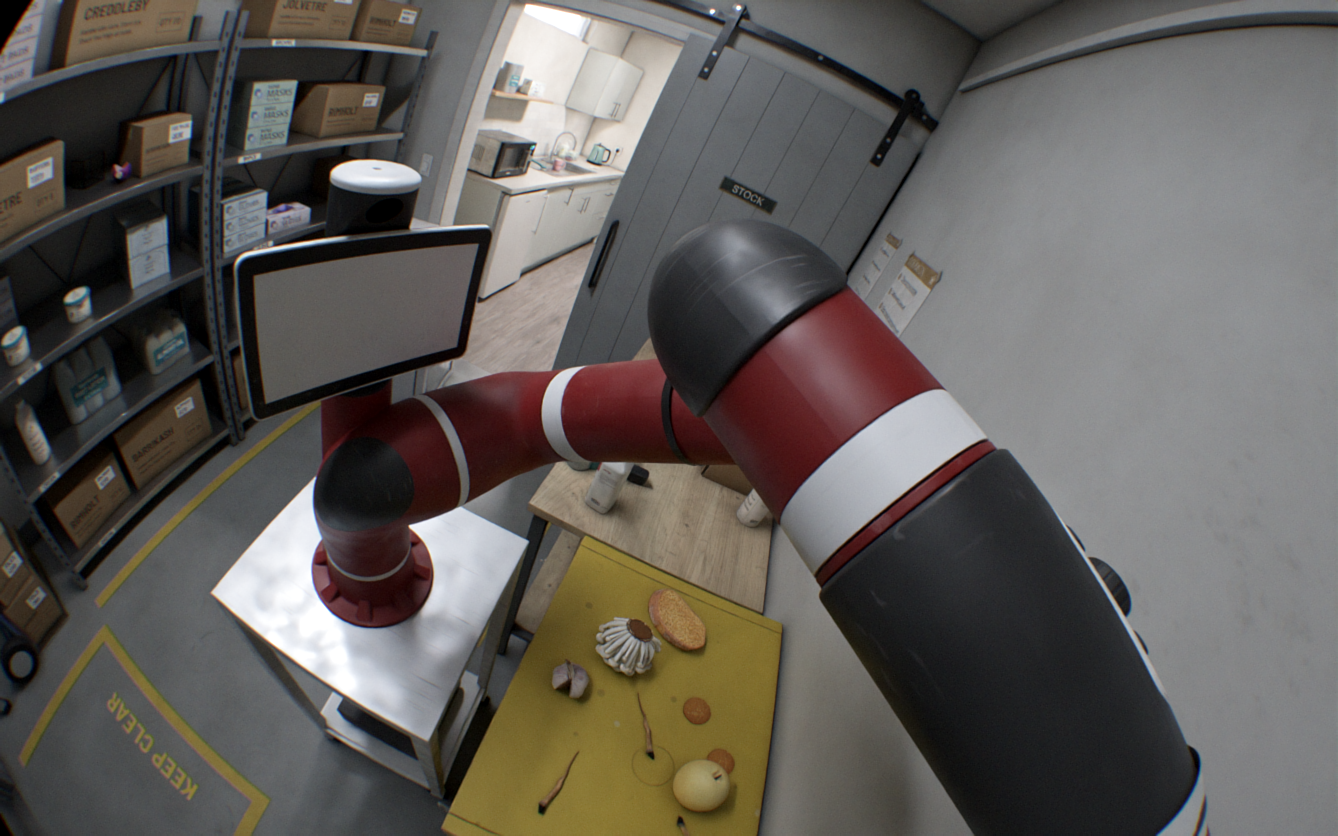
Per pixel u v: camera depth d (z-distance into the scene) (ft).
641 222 6.267
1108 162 1.521
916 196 4.567
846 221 5.694
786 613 3.181
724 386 0.608
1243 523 0.609
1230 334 0.771
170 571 3.279
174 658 2.704
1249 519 0.592
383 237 1.064
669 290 0.687
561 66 10.453
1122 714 0.273
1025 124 2.506
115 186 1.704
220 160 2.783
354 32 3.625
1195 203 0.939
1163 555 0.853
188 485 4.116
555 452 1.664
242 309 0.808
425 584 2.166
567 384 1.568
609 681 2.289
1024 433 1.730
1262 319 0.637
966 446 0.455
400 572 1.957
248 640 1.733
